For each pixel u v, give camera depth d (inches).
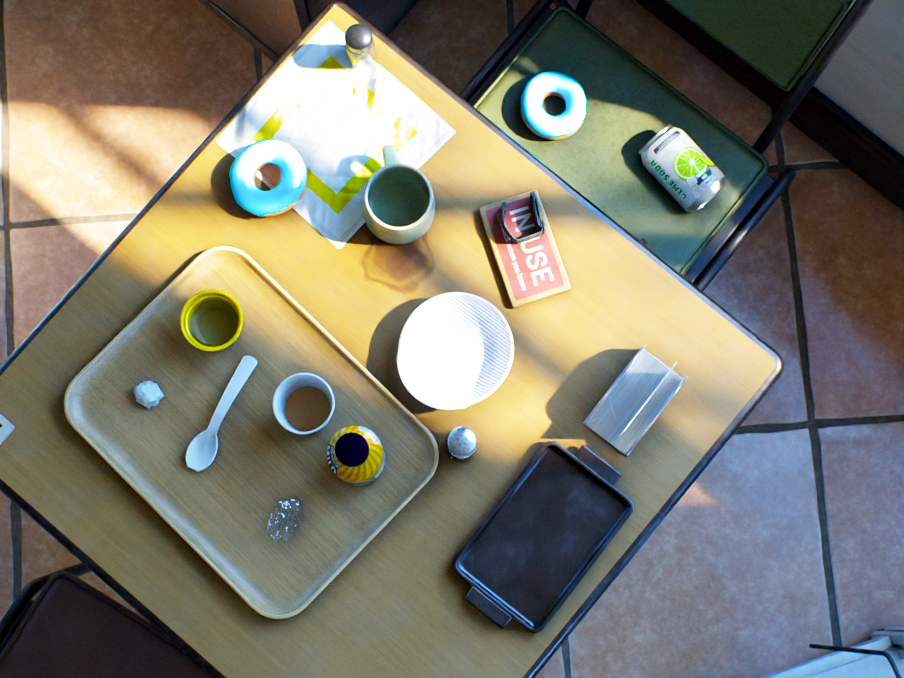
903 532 102.46
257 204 75.78
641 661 101.09
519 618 73.03
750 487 102.98
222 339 75.49
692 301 76.23
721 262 88.63
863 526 102.53
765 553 102.24
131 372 75.53
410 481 74.55
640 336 75.94
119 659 83.06
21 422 75.30
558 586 73.71
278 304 76.04
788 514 102.67
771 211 106.16
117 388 75.40
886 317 104.90
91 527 74.43
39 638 83.30
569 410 75.33
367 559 74.14
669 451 74.98
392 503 74.31
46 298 105.26
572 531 74.15
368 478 71.67
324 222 76.92
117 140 107.12
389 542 74.28
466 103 78.05
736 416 75.27
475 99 90.22
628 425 71.45
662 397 75.31
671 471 74.82
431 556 74.16
